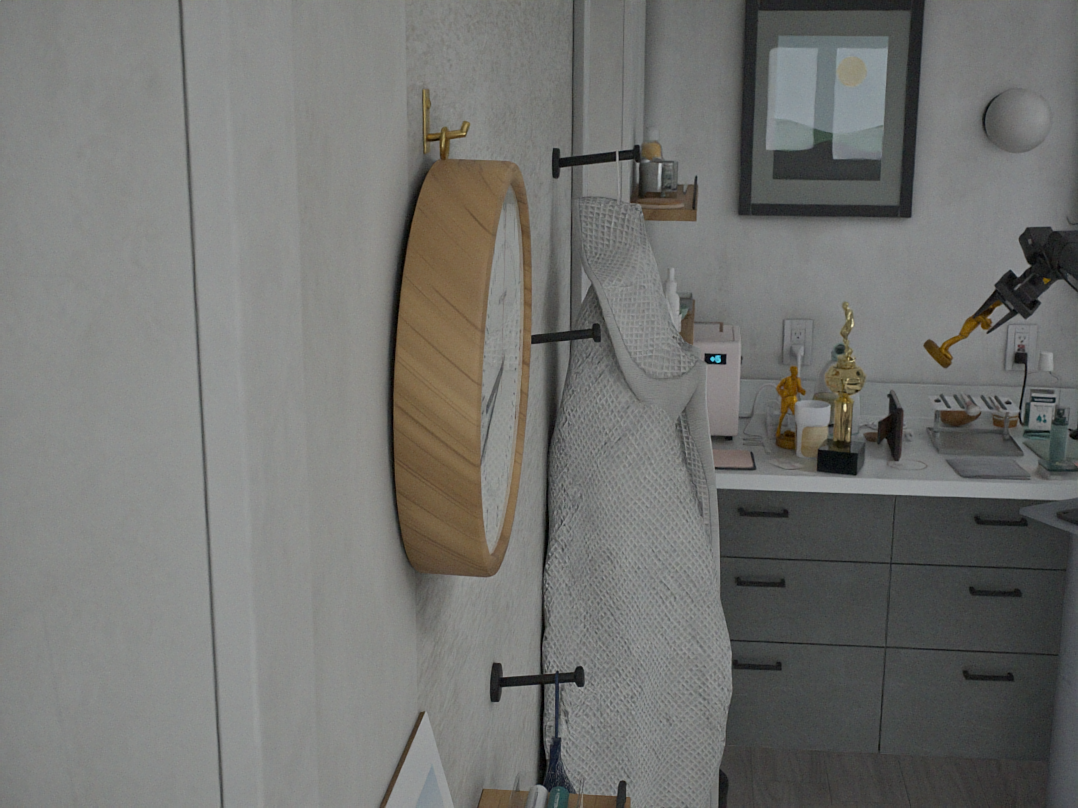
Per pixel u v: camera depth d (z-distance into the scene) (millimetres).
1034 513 3035
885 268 3712
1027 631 3321
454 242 734
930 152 3634
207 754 479
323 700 616
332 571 625
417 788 791
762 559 3347
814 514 3309
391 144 717
